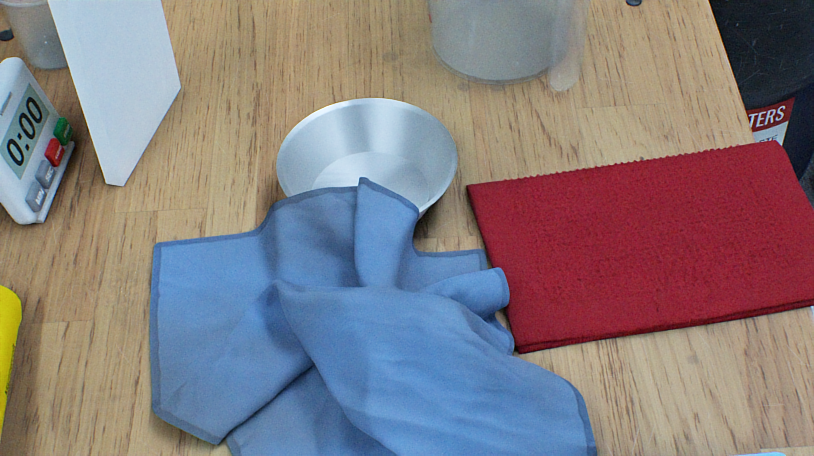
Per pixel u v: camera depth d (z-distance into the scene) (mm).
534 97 813
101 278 720
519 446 611
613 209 735
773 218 724
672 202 737
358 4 887
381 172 767
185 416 636
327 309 628
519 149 780
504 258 711
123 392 665
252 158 784
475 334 597
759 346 670
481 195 741
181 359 676
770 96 1489
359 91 823
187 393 637
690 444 630
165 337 687
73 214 756
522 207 737
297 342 665
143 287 714
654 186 746
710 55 835
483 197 740
